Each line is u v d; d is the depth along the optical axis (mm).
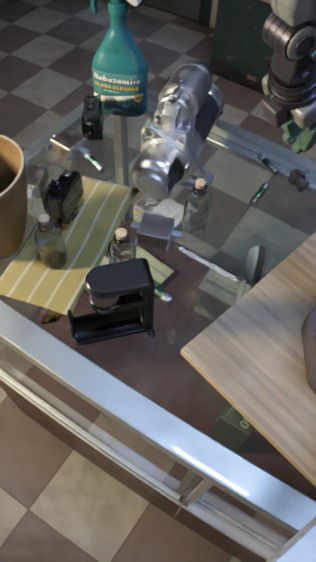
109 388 596
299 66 492
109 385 598
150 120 711
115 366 1107
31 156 823
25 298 650
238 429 865
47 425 1251
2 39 2742
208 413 1053
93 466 1411
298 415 561
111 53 770
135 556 1271
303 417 560
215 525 915
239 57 2405
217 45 2423
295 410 565
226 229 1949
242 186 2090
